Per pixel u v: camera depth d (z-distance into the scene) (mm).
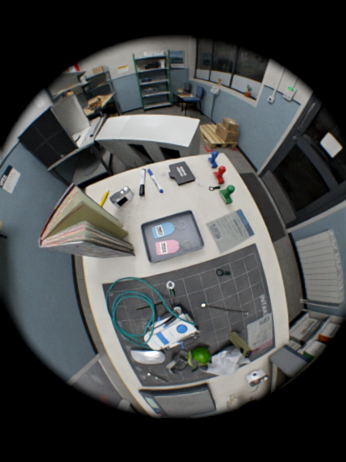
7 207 345
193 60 1223
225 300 292
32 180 636
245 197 404
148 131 840
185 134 793
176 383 184
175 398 131
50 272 761
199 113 2400
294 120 577
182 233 361
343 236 430
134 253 348
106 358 777
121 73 1338
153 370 208
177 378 195
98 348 825
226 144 1730
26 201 575
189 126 786
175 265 335
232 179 432
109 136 906
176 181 420
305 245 914
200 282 314
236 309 280
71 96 541
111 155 1823
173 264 336
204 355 197
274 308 269
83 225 147
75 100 623
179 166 436
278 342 214
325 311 501
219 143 1690
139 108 2677
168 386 179
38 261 646
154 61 1225
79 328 791
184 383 184
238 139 1671
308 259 868
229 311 280
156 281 317
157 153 1048
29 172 576
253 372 171
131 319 277
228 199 383
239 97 1073
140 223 378
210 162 443
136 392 155
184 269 327
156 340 216
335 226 526
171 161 467
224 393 145
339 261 466
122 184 434
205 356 195
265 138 1123
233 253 337
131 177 444
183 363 218
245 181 1541
